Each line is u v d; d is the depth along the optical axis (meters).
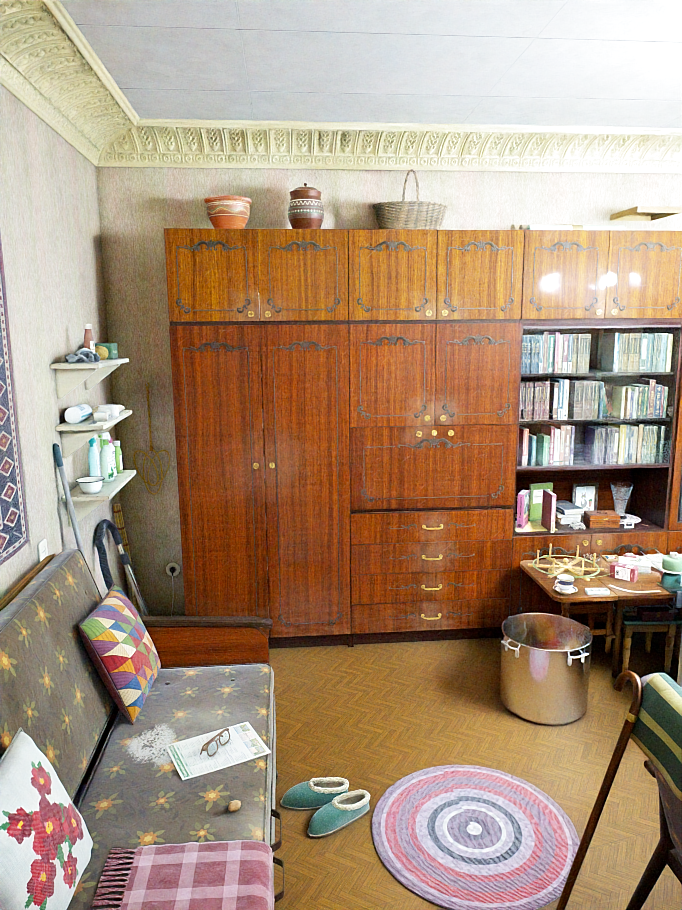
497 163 3.751
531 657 2.999
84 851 1.652
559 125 3.478
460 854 2.289
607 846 2.329
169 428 3.897
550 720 3.022
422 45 2.479
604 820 2.451
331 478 3.586
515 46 2.494
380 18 2.260
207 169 3.655
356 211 3.764
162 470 3.918
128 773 2.065
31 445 2.596
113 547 3.773
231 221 3.428
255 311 3.396
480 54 2.565
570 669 2.982
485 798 2.559
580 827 2.418
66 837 1.597
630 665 3.570
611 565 3.432
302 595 3.695
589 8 2.201
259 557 3.633
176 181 3.652
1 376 2.297
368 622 3.759
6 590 2.334
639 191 3.881
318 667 3.576
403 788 2.620
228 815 1.887
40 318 2.726
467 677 3.461
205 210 3.693
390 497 3.634
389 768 2.751
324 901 2.115
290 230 3.338
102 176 3.615
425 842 2.342
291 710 3.175
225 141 3.521
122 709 2.329
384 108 3.186
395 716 3.119
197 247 3.311
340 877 2.206
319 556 3.662
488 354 3.536
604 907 2.084
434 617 3.753
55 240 2.931
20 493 2.442
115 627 2.376
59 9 2.151
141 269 3.721
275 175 3.691
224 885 1.649
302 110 3.205
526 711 3.056
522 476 4.108
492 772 2.708
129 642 2.397
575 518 3.945
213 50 2.508
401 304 3.453
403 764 2.775
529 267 3.476
